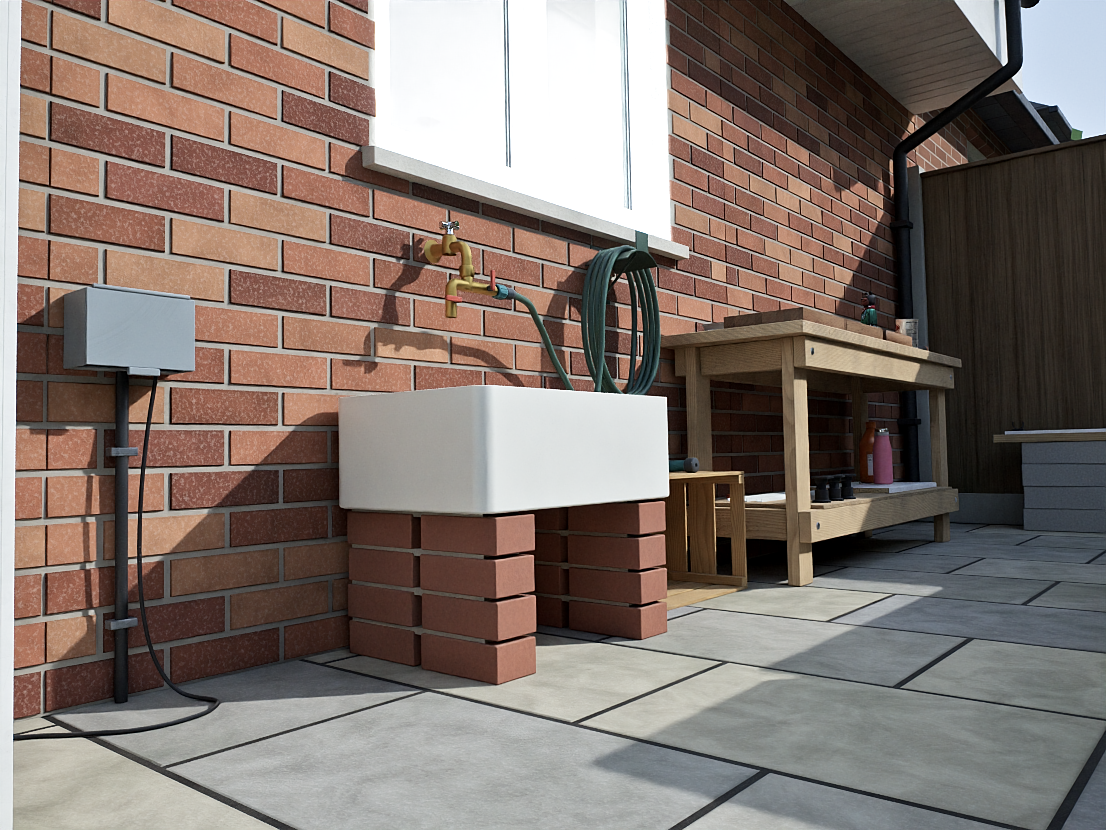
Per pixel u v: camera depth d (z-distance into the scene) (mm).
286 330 1703
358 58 1868
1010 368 4276
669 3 2870
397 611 1647
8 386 835
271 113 1699
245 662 1603
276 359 1682
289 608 1679
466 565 1532
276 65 1712
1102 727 1196
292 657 1678
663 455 1896
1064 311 4122
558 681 1498
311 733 1240
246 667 1604
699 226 2953
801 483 2503
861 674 1505
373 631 1696
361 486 1680
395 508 1614
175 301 1441
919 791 989
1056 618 1952
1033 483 3923
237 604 1596
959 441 4419
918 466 4351
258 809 975
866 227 4179
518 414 1542
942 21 3767
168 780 1067
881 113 4422
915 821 909
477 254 2120
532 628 1552
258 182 1670
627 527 1842
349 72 1849
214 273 1592
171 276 1529
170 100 1541
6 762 819
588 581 1905
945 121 4294
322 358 1762
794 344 2497
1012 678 1457
